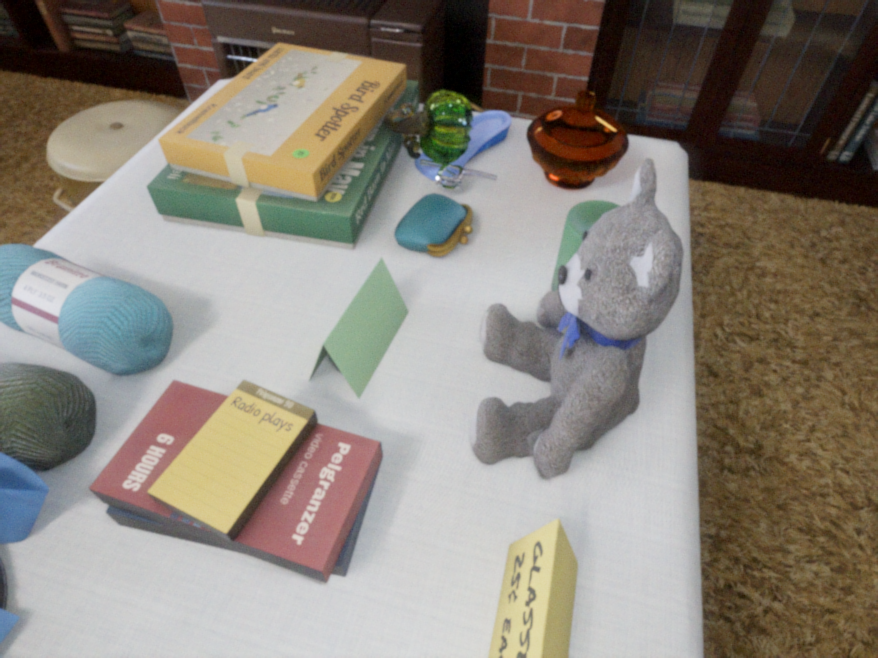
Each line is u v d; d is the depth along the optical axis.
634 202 0.383
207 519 0.386
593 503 0.471
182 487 0.401
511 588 0.409
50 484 0.475
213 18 1.623
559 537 0.387
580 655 0.398
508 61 1.792
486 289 0.633
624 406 0.449
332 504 0.412
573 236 0.550
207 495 0.397
